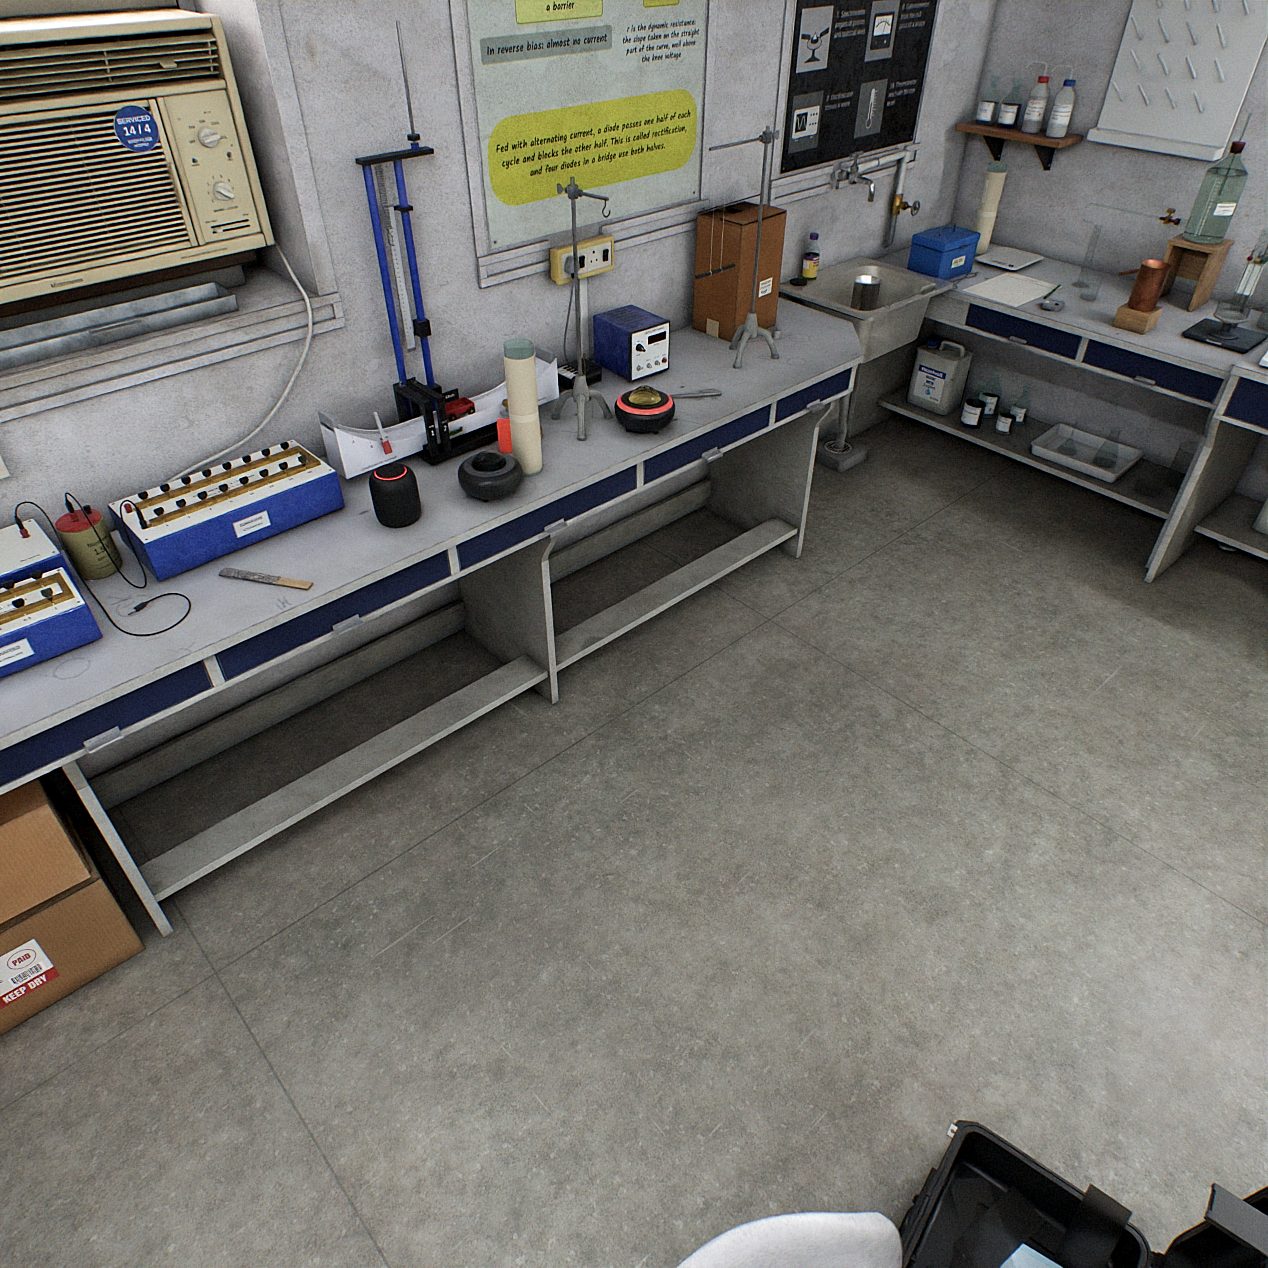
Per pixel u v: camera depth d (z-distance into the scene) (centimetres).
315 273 199.1
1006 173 339.1
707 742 246.6
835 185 304.8
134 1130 169.6
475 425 223.9
